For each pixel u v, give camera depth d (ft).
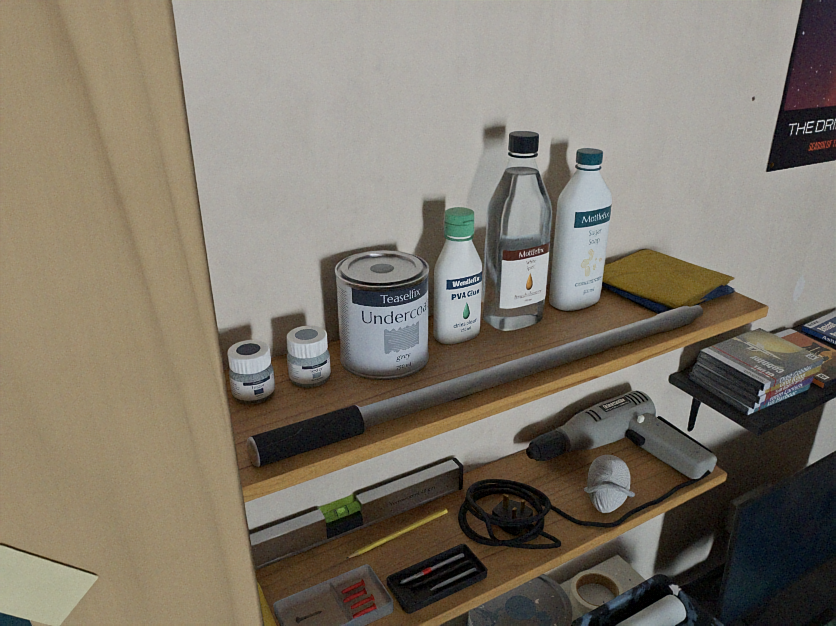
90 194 0.479
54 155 0.458
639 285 3.238
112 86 0.460
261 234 2.578
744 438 5.122
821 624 4.974
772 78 3.693
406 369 2.653
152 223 0.509
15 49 0.423
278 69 2.372
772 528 4.436
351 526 3.254
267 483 2.129
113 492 0.578
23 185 0.456
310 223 2.661
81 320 0.510
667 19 3.158
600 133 3.223
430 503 3.453
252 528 3.101
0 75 0.425
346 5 2.401
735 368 3.891
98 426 0.548
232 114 2.353
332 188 2.650
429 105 2.719
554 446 3.619
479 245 3.121
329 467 2.229
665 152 3.493
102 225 0.491
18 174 0.451
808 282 4.716
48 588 0.577
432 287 3.080
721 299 3.264
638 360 2.840
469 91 2.784
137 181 0.492
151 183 0.497
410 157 2.768
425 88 2.681
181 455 0.597
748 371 3.860
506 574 3.042
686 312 2.983
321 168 2.595
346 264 2.639
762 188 4.028
